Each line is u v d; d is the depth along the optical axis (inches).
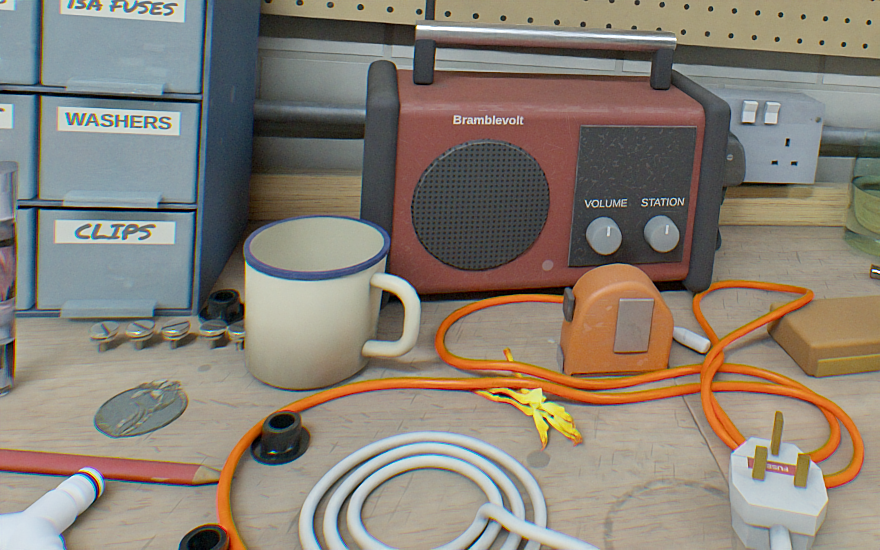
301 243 21.25
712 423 19.03
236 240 25.70
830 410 20.05
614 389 20.42
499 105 23.05
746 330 22.65
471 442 17.51
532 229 23.61
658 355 21.13
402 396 19.16
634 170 24.32
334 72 28.56
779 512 15.47
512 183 23.18
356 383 19.08
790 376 21.96
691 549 15.52
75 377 18.48
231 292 21.89
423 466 16.78
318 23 28.17
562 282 24.36
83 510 14.55
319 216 21.39
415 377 19.97
